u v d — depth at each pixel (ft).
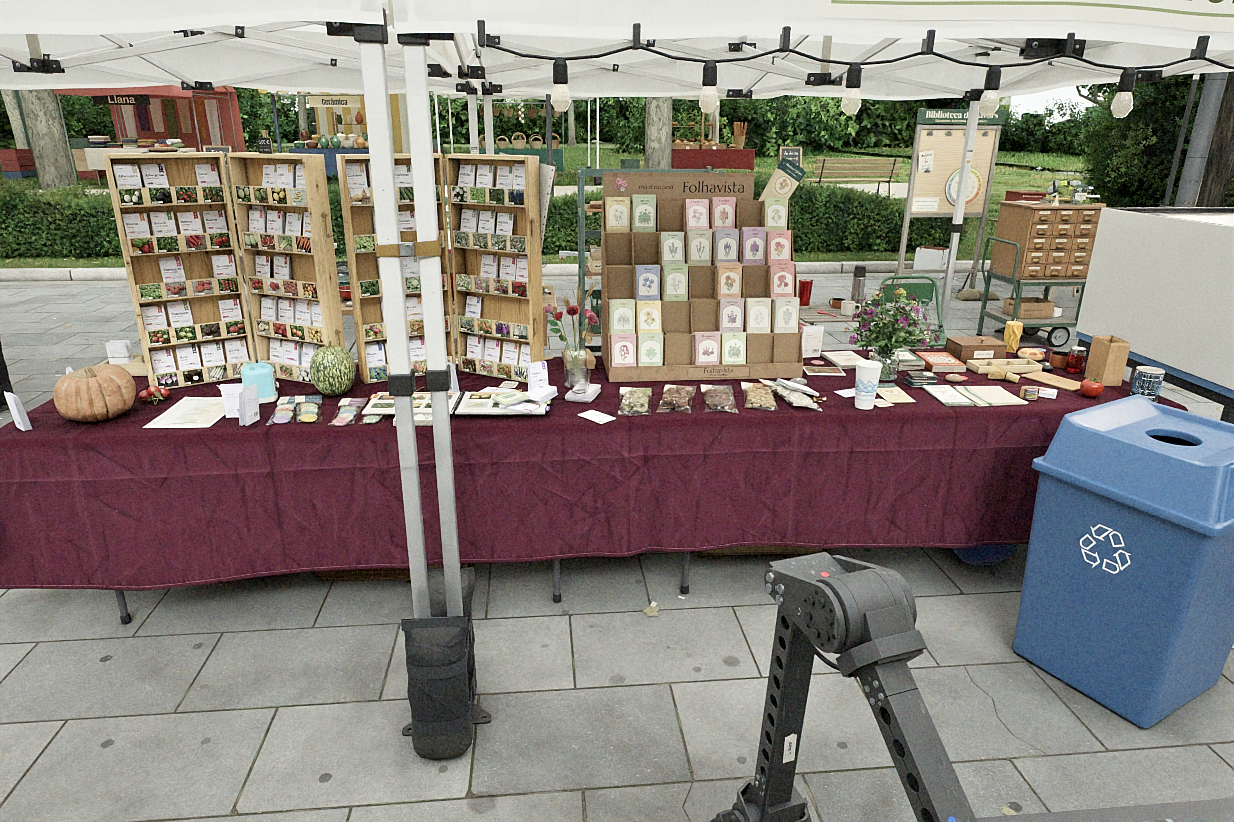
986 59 15.455
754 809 3.073
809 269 31.144
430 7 5.436
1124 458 7.264
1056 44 6.001
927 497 9.180
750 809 3.073
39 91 32.374
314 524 8.514
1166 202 18.748
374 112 5.600
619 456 8.574
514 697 7.958
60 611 9.290
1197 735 7.534
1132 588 7.381
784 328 10.104
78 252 30.507
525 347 9.866
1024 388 9.331
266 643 8.751
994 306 25.739
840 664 2.314
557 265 30.249
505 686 8.112
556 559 9.336
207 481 8.214
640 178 10.208
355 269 9.237
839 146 109.453
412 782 6.919
